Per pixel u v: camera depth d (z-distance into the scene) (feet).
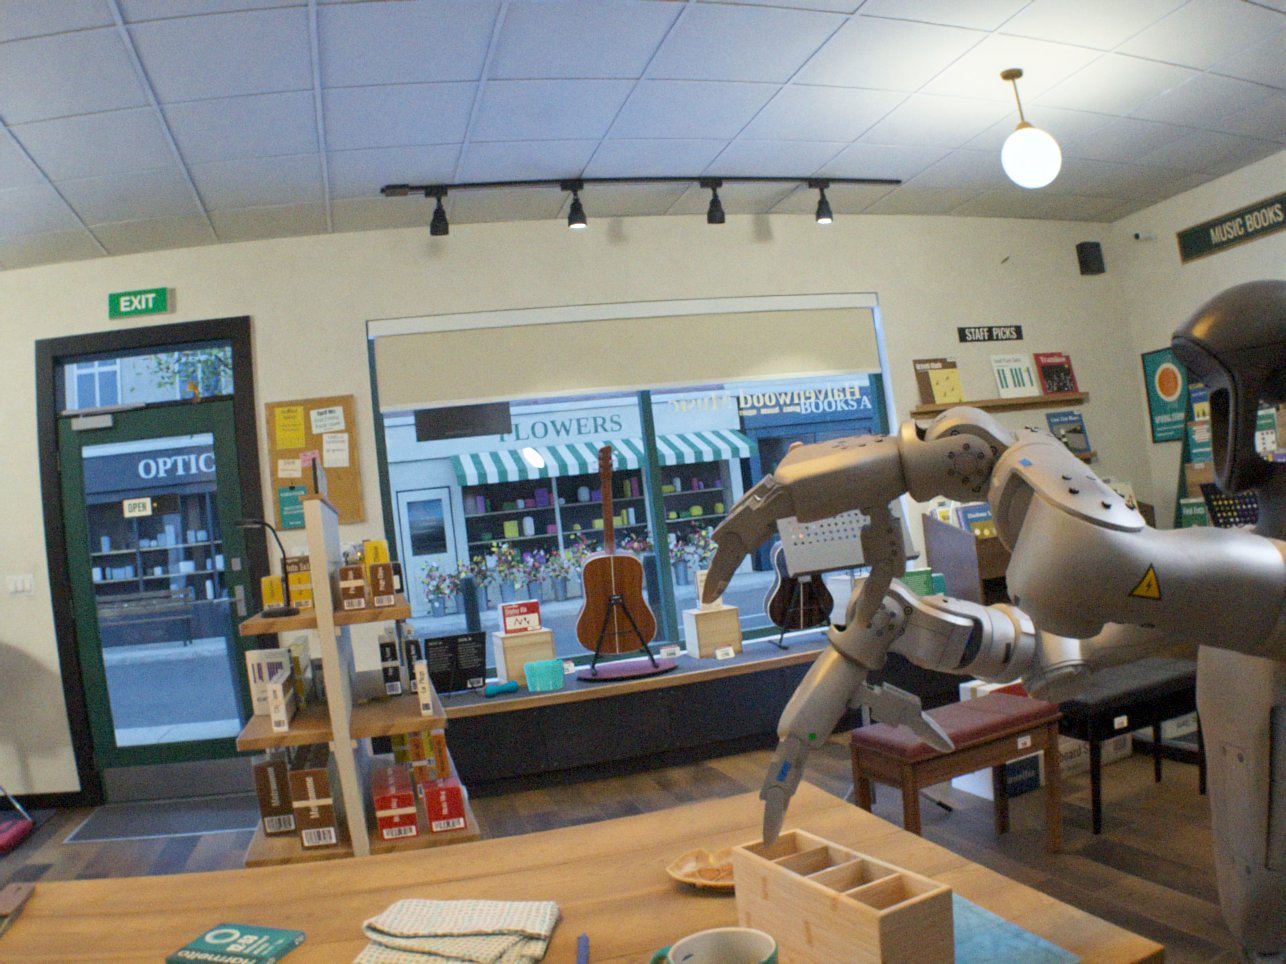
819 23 10.961
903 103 13.666
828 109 13.766
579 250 17.796
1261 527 2.045
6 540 14.551
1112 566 1.492
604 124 13.550
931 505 19.214
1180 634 1.549
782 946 2.584
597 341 17.875
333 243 16.569
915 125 14.644
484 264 17.293
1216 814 2.059
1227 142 15.750
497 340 17.373
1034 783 11.402
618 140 14.204
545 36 10.638
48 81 9.138
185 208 14.022
